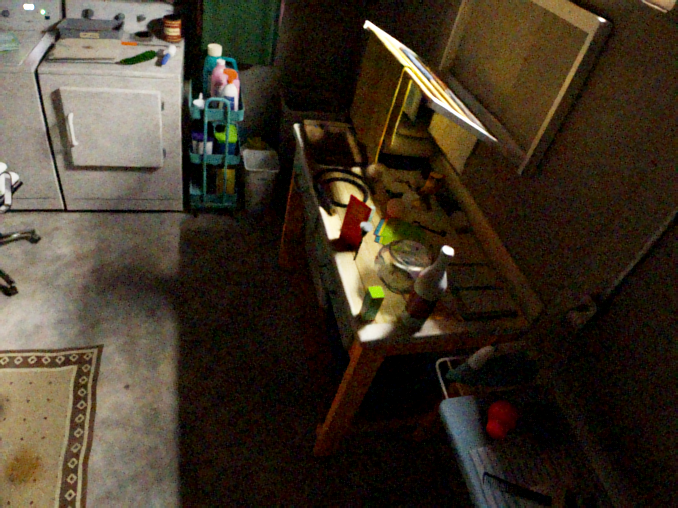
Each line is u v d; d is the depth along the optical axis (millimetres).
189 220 2717
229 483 1677
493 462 1012
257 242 2700
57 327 1995
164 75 2108
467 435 1054
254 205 2840
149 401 1846
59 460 1580
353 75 2980
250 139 3027
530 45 1354
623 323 1060
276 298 2413
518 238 1449
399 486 1803
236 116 2360
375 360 1336
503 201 1520
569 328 1236
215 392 1945
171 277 2364
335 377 1885
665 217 946
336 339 1836
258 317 2296
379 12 2526
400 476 1836
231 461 1741
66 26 2275
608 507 972
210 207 2723
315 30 2847
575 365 1211
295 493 1702
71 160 2302
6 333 1907
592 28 1060
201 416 1851
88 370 1871
